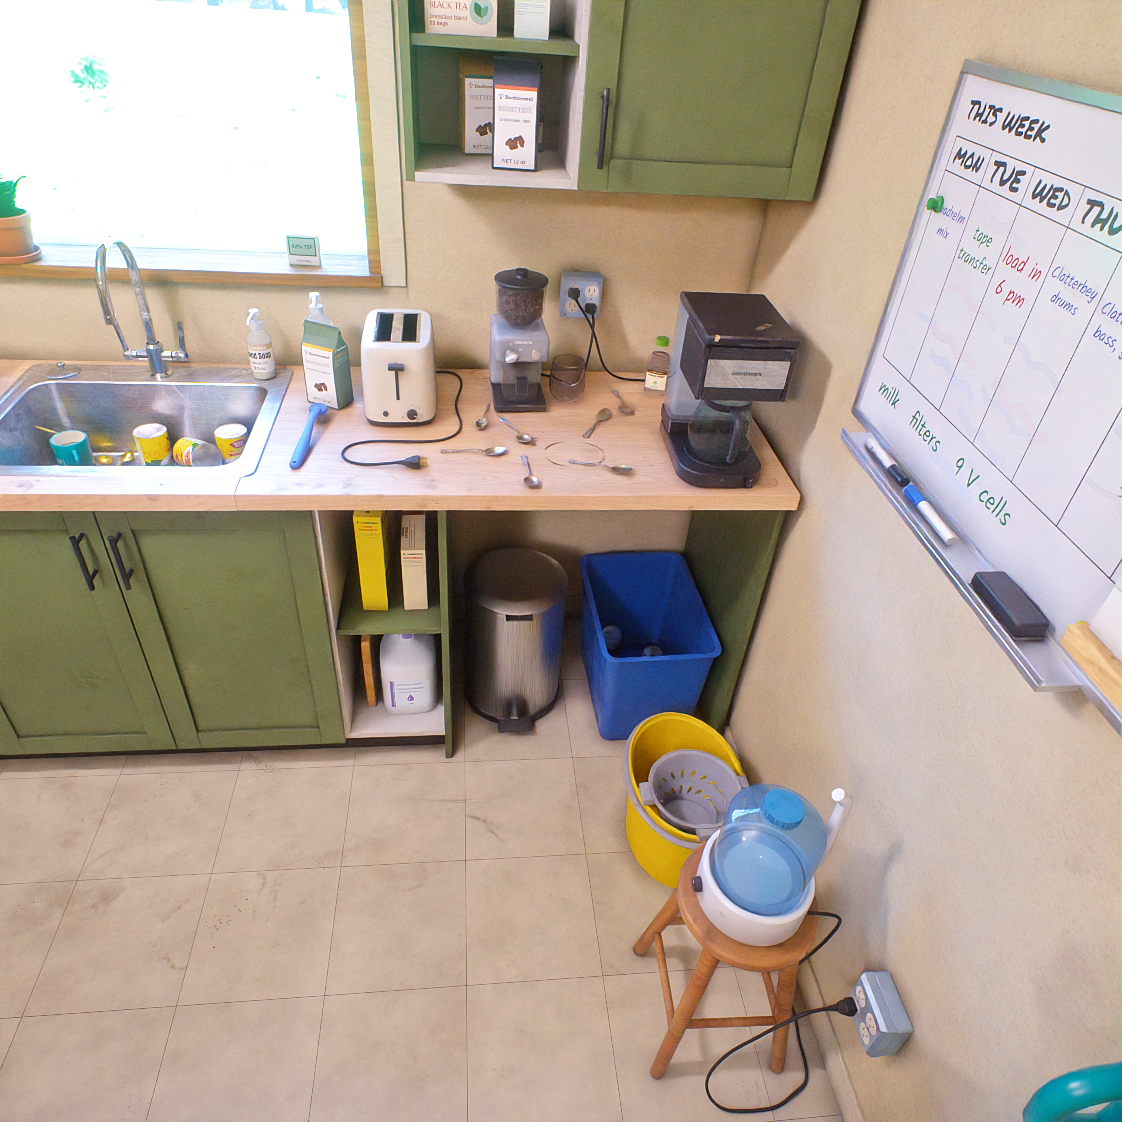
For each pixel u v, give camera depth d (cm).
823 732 167.5
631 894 194.3
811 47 148.9
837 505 160.3
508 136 158.5
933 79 126.5
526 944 182.8
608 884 195.9
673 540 258.4
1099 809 94.6
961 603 120.6
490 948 181.5
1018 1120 109.1
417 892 191.0
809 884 140.0
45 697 192.1
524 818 209.2
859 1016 141.9
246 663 191.7
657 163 158.0
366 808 208.4
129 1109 152.5
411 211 188.9
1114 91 91.6
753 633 207.6
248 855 195.7
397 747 224.7
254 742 208.2
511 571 216.2
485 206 189.8
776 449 191.3
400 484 165.6
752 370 156.5
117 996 168.3
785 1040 158.1
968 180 116.1
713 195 162.8
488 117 167.5
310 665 193.1
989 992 114.9
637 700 220.3
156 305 196.5
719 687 223.9
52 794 205.5
